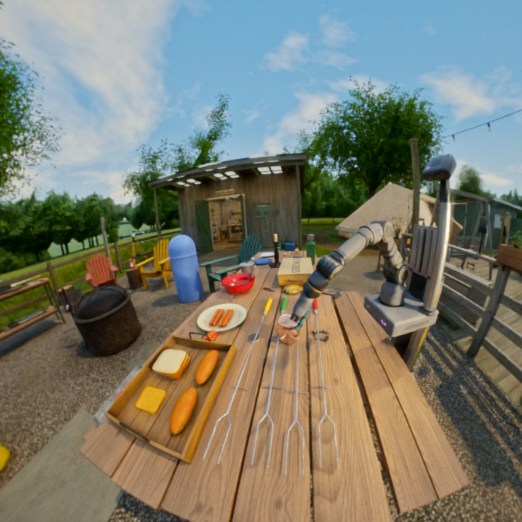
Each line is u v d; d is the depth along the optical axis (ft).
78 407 1.353
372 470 0.588
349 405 1.184
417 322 2.110
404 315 2.206
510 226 17.388
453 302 4.903
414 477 0.728
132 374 1.952
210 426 0.946
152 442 0.572
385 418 1.624
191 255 7.663
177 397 1.128
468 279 3.999
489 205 17.063
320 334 2.222
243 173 18.167
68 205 41.015
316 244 22.646
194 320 2.492
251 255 8.912
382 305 2.549
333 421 1.051
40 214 27.486
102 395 2.039
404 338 2.935
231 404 1.200
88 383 2.100
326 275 1.619
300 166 17.189
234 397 1.279
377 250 18.363
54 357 2.075
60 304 2.701
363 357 2.866
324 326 2.392
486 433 1.197
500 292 2.648
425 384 3.076
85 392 1.811
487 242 18.875
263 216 20.162
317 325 2.341
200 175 14.543
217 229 31.625
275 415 1.130
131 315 4.678
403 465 0.913
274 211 20.053
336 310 4.966
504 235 20.264
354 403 1.196
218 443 0.812
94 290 3.710
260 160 13.943
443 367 3.381
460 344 3.959
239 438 0.889
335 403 1.223
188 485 0.425
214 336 2.079
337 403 1.221
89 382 2.147
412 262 2.778
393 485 0.726
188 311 7.051
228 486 0.495
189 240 7.654
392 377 2.298
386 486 1.151
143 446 0.564
